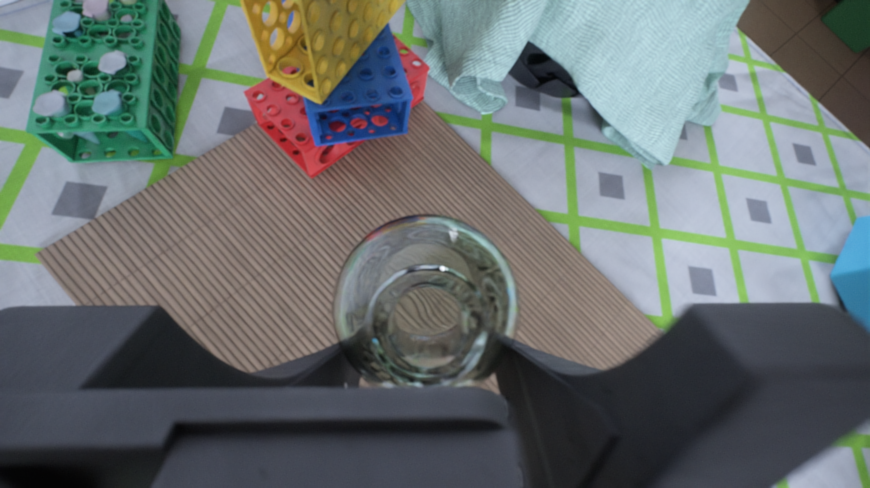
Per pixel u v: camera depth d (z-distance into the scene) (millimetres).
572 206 307
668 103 292
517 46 244
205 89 276
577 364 95
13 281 214
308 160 242
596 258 295
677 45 266
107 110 210
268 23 179
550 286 275
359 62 214
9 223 223
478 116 317
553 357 103
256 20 168
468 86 311
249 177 257
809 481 270
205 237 239
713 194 341
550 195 306
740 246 328
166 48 259
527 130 323
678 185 336
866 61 1868
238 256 239
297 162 261
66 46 228
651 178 333
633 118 294
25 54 258
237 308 229
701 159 353
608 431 62
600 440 65
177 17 291
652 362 51
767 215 346
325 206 261
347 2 172
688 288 303
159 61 244
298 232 251
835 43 1865
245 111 277
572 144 328
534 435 101
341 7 169
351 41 194
